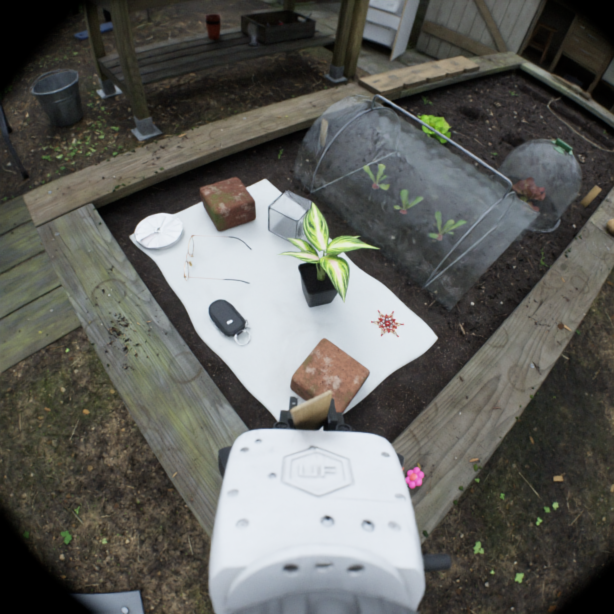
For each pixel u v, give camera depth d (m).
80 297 0.582
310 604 0.090
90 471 0.948
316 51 2.804
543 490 1.103
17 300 1.199
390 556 0.128
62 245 0.635
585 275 0.806
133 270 0.629
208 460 0.477
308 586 0.117
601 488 1.125
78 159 1.674
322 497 0.155
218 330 0.660
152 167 0.789
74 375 1.092
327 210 0.892
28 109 1.894
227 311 0.665
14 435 0.951
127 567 0.828
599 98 3.550
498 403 0.587
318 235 0.626
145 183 0.776
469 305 0.789
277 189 0.909
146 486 0.952
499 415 0.575
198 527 0.919
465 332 0.744
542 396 1.304
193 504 0.443
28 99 1.961
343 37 2.257
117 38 1.388
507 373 0.623
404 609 0.090
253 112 0.976
